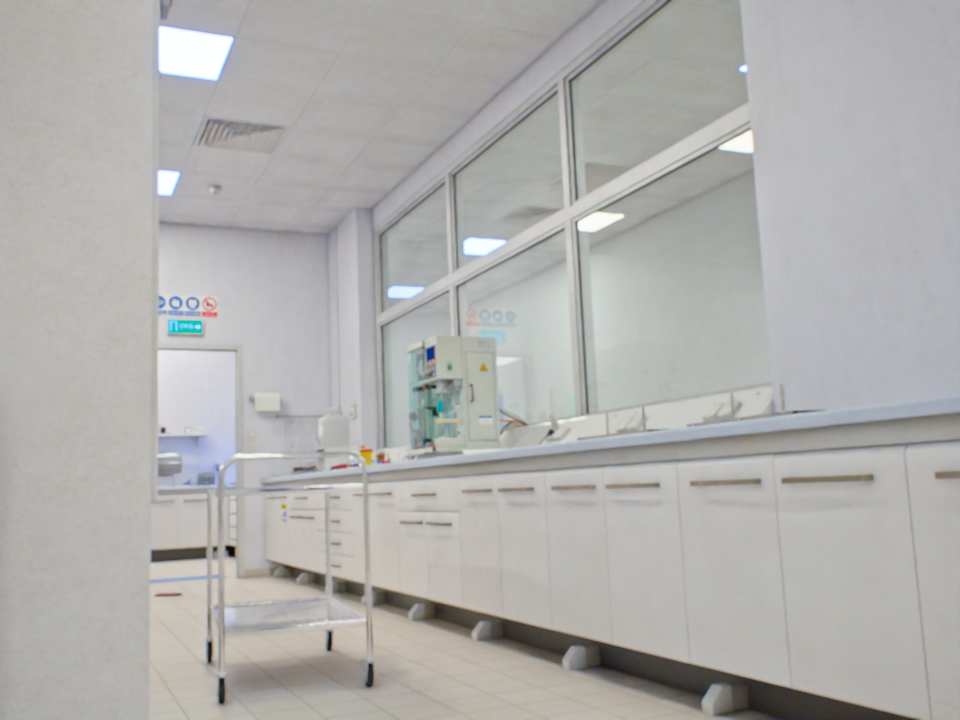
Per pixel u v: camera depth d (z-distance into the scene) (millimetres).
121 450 1445
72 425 1422
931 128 2960
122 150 1508
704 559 2909
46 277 1436
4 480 1374
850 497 2385
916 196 3007
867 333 3176
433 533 4951
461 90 6152
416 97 6231
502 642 4492
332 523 6704
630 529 3281
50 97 1475
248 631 3455
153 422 1489
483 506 4390
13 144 1443
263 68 5717
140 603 1426
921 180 2990
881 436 2310
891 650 2261
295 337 9146
